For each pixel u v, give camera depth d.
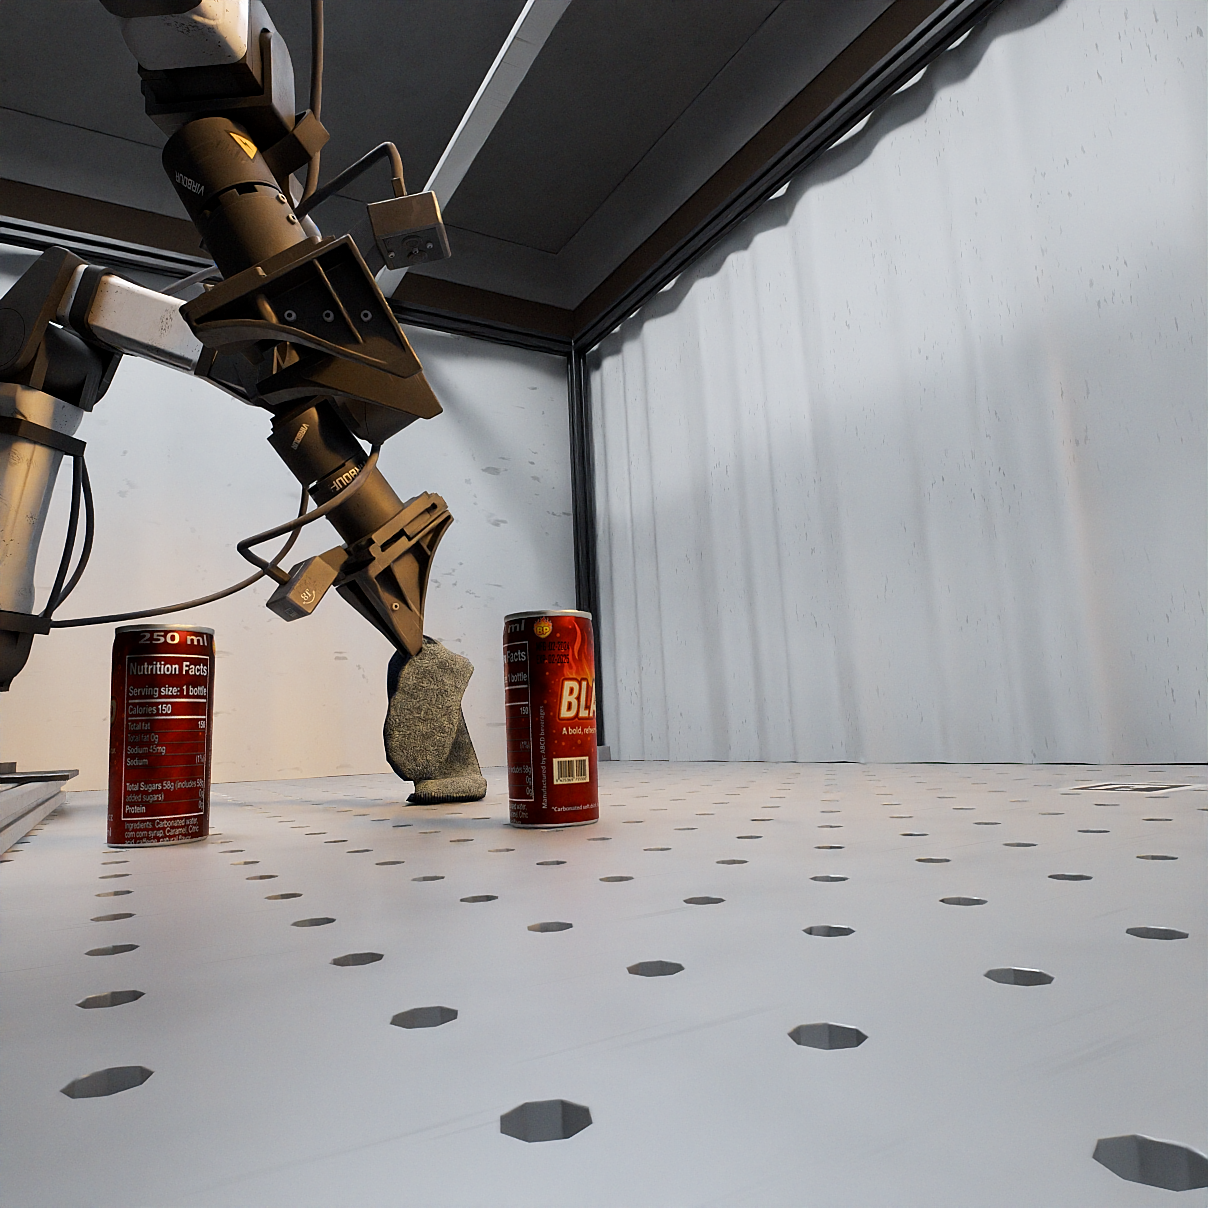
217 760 1.285
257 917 0.250
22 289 0.710
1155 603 0.759
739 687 1.253
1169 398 0.741
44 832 0.557
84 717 1.203
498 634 1.542
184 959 0.203
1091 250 0.820
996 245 0.911
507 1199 0.091
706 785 0.753
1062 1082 0.113
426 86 1.893
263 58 0.503
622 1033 0.141
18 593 0.734
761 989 0.161
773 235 1.228
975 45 0.935
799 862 0.308
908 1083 0.116
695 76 1.899
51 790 0.724
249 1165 0.101
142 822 0.446
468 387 1.593
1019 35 0.887
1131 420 0.784
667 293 1.476
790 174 1.159
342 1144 0.105
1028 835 0.347
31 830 0.585
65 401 0.762
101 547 1.244
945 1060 0.123
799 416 1.174
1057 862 0.281
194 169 0.491
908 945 0.187
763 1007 0.151
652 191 2.254
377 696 1.414
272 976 0.185
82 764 1.194
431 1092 0.120
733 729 1.250
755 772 0.923
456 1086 0.122
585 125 2.040
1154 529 0.763
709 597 1.333
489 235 2.475
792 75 1.816
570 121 2.024
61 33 1.695
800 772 0.883
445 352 1.588
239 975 0.186
